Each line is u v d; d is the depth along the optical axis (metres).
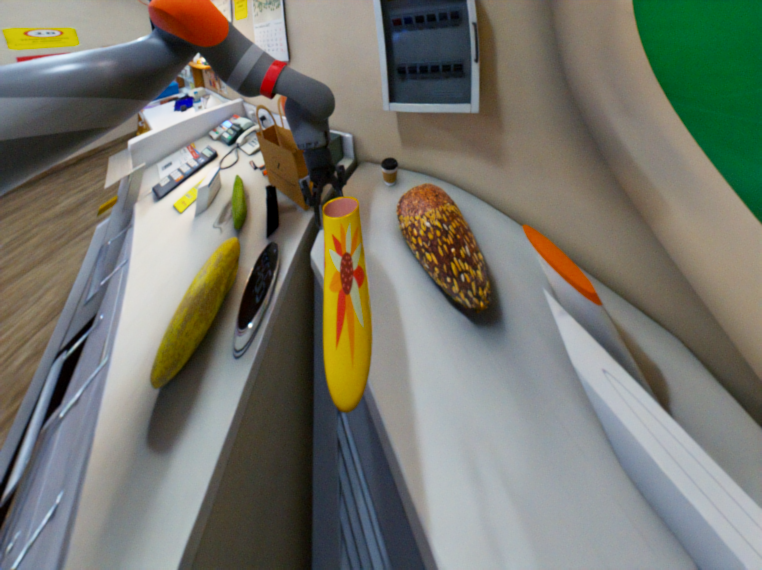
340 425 0.388
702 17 0.140
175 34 0.314
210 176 0.578
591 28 0.340
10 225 1.868
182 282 0.449
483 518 0.306
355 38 0.727
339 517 0.390
